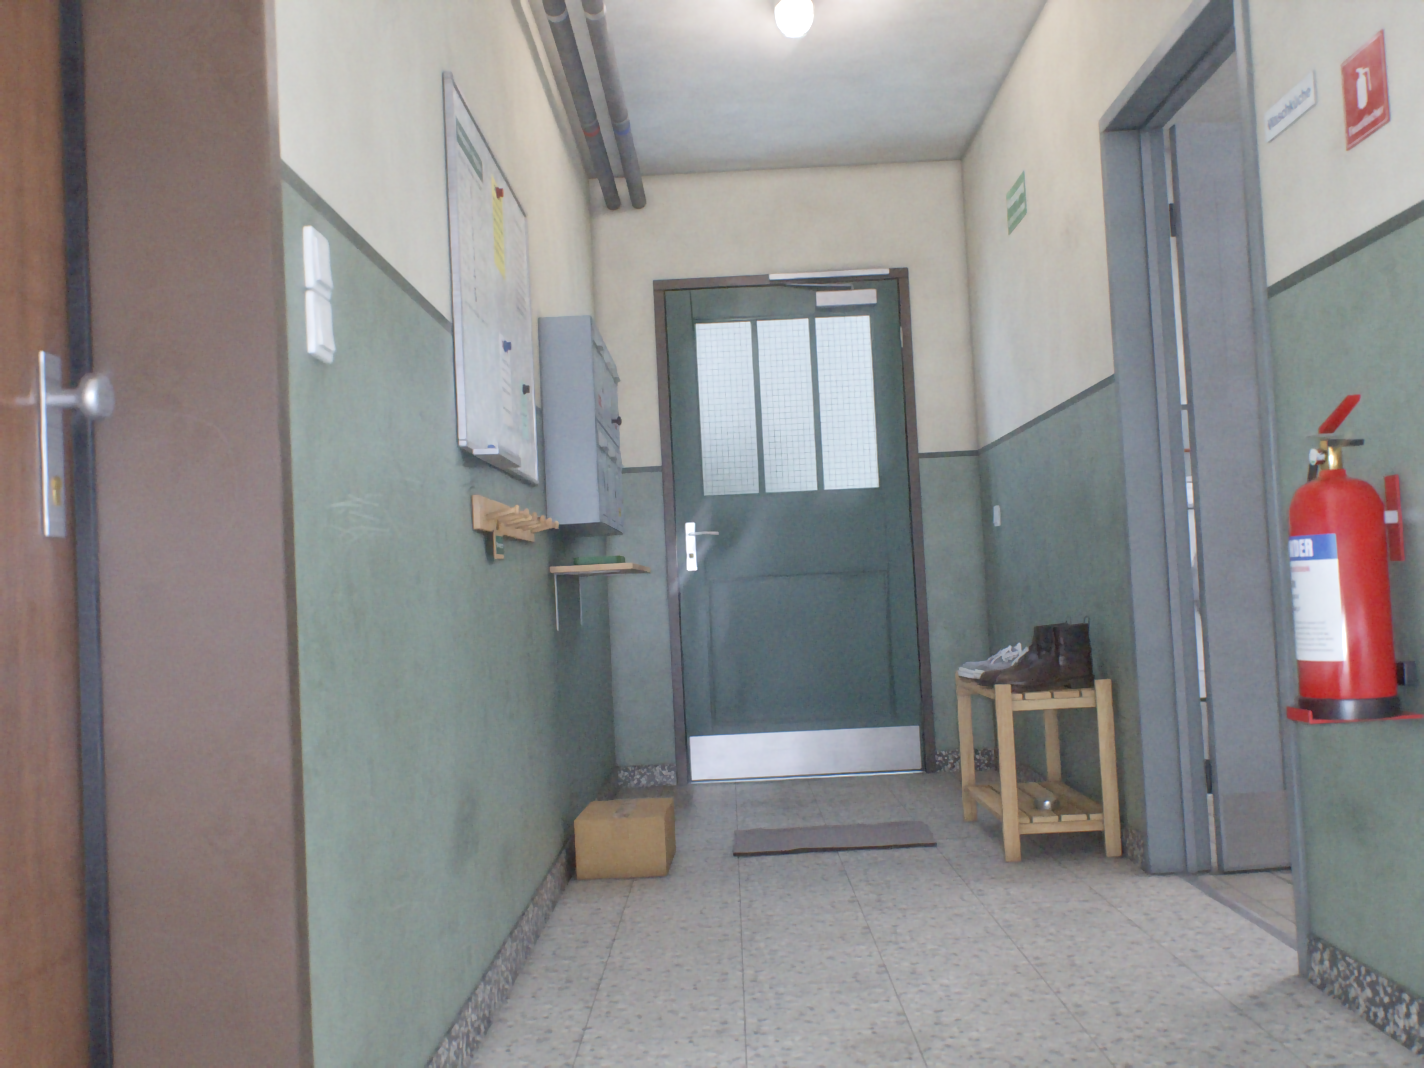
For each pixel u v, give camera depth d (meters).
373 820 1.919
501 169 3.296
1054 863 3.854
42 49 1.524
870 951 3.028
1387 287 2.233
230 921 1.532
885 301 5.879
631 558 5.849
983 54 4.737
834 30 4.469
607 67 4.318
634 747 5.814
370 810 1.906
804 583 5.839
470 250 2.843
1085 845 4.086
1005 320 5.177
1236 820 3.614
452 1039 2.320
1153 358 3.712
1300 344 2.576
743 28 4.416
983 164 5.442
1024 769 5.201
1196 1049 2.311
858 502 5.842
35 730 1.435
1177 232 3.708
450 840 2.422
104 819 1.533
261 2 1.578
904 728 5.797
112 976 1.530
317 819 1.665
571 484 3.959
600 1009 2.702
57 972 1.455
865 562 5.831
